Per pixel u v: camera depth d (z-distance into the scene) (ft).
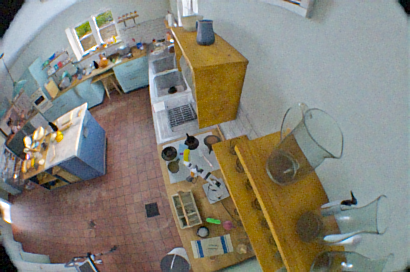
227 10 1.757
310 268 0.761
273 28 1.161
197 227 3.213
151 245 5.087
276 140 1.452
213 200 3.504
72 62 6.458
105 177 6.591
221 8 1.880
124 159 7.201
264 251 1.737
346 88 0.715
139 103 9.355
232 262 2.735
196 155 4.208
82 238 4.571
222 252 2.877
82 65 7.238
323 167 1.159
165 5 6.541
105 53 7.549
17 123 5.198
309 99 1.138
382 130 0.487
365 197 0.661
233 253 2.864
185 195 3.605
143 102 9.395
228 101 2.542
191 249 2.910
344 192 0.906
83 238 4.589
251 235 1.889
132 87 9.446
